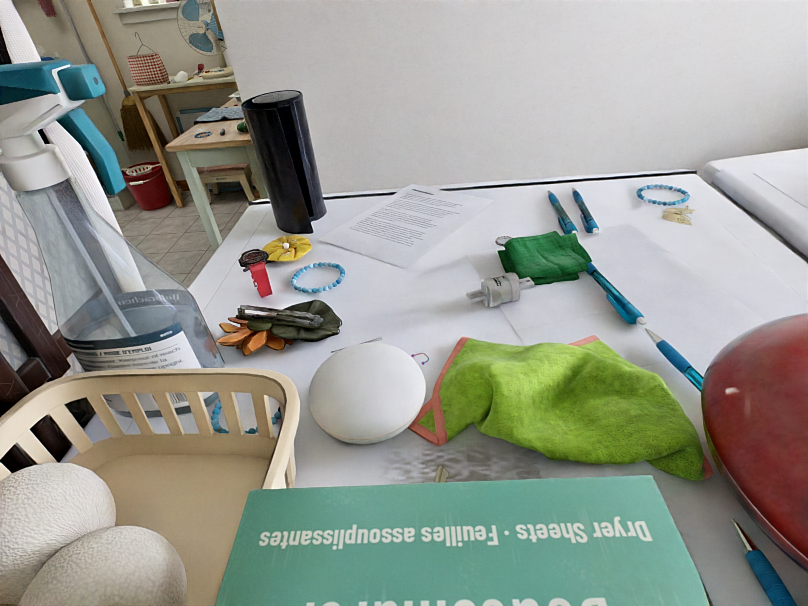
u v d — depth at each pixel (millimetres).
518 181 707
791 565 252
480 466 320
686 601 150
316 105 1538
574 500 181
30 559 238
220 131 1784
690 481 296
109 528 239
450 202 669
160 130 3295
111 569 214
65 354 432
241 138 1673
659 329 412
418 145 1597
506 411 323
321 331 445
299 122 590
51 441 362
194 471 337
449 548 171
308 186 634
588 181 687
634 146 1557
